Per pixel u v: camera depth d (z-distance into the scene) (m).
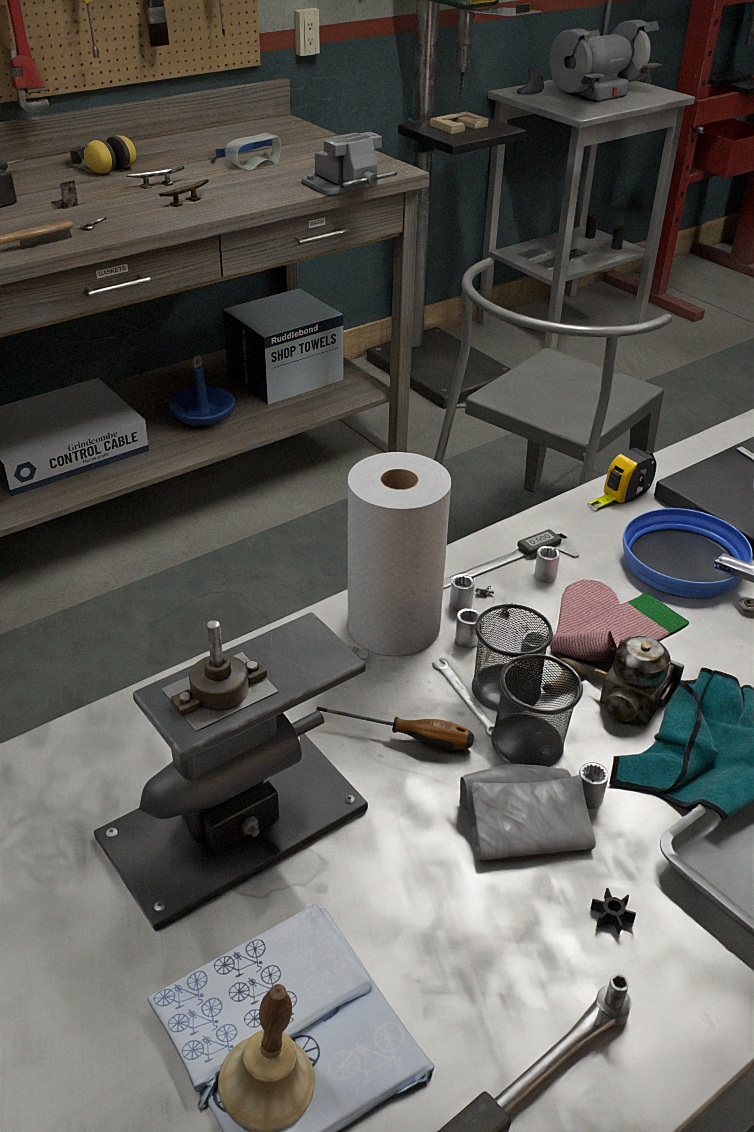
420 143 3.398
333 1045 0.931
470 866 1.094
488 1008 0.970
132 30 2.806
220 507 3.112
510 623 1.402
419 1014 0.964
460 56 3.142
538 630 1.273
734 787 1.138
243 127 3.089
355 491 1.231
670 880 1.084
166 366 3.345
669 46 4.064
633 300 4.355
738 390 3.746
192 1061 0.907
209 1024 0.938
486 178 3.846
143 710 0.995
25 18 2.635
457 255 3.954
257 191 2.642
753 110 4.020
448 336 3.940
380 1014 0.952
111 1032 0.946
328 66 3.230
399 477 1.278
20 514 2.686
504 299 4.210
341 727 1.247
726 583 1.433
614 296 4.384
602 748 1.227
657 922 1.045
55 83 2.757
